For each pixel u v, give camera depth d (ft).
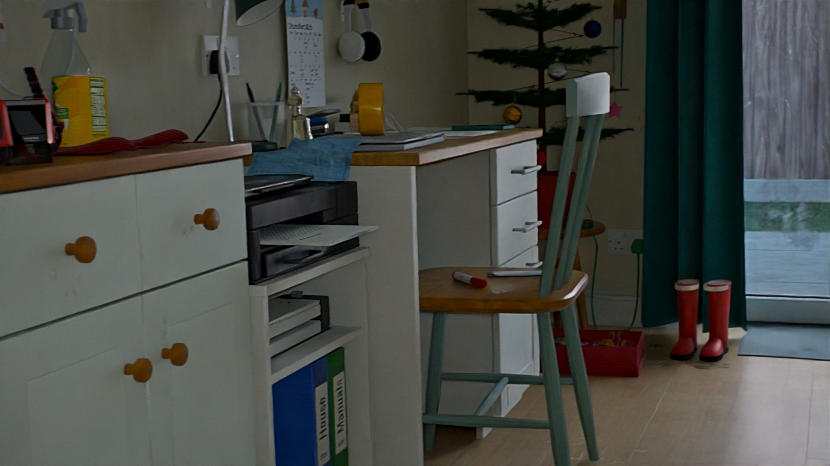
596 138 7.922
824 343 12.440
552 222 7.536
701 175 12.907
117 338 4.922
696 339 12.223
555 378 7.670
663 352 12.257
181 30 7.814
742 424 9.693
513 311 7.609
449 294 7.836
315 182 7.351
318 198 6.824
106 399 4.847
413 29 12.080
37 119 4.585
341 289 7.463
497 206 9.176
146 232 5.113
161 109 7.601
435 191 9.303
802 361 11.725
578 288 7.999
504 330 9.414
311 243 6.112
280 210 6.359
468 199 9.218
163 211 5.239
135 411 5.060
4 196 4.237
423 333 9.501
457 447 9.291
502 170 9.267
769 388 10.765
